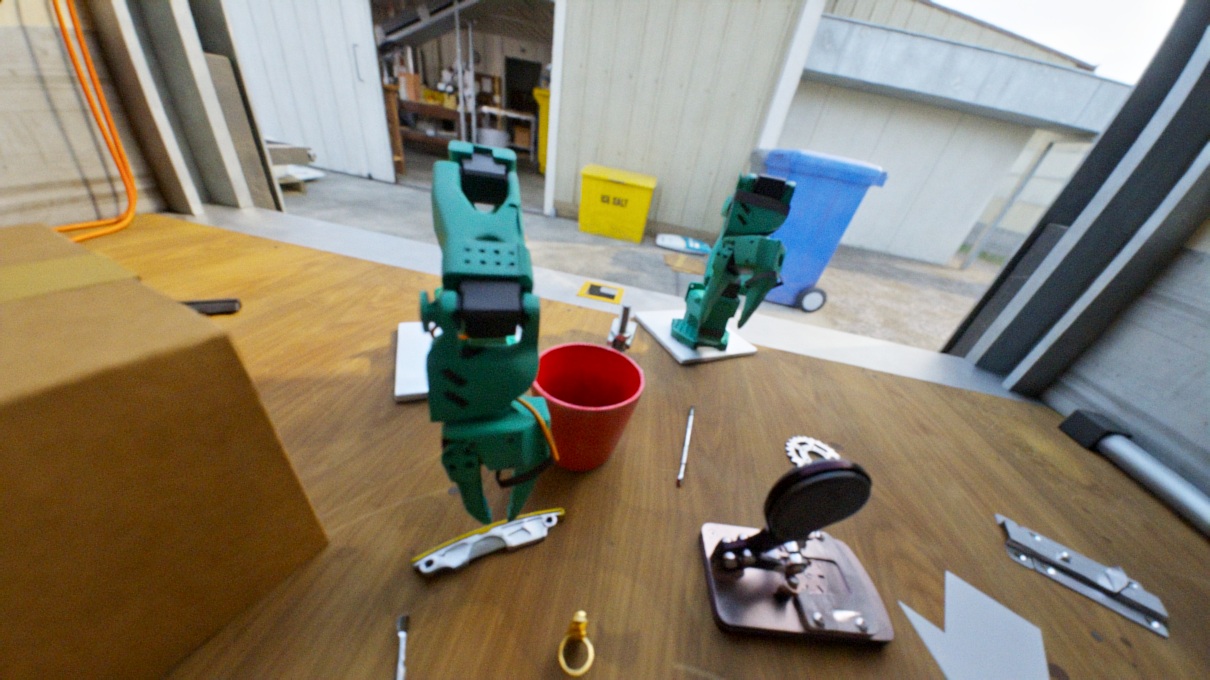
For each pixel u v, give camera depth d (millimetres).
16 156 525
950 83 4013
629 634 243
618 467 363
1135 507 449
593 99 3237
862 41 3940
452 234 222
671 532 312
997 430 553
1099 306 585
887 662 254
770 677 236
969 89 4016
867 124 4862
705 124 3214
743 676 234
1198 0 509
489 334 206
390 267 679
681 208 3591
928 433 513
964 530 371
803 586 274
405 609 233
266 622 216
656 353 574
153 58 667
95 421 135
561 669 221
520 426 218
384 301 567
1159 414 514
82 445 134
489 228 234
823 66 4096
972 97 4047
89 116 594
